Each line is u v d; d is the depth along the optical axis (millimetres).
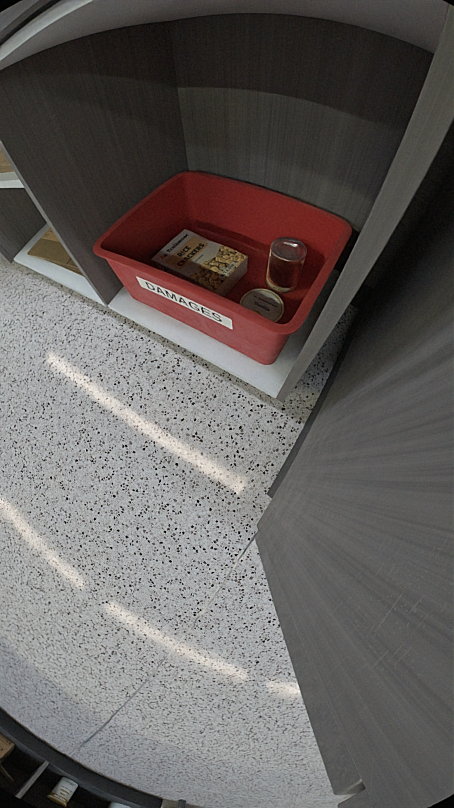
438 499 95
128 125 295
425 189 304
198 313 472
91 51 115
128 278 481
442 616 53
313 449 404
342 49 128
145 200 449
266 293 504
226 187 477
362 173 340
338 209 445
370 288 616
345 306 210
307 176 408
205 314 459
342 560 143
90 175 320
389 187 99
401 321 275
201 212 580
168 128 368
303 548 214
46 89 130
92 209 378
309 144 337
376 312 442
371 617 85
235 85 261
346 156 324
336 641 91
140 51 164
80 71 139
